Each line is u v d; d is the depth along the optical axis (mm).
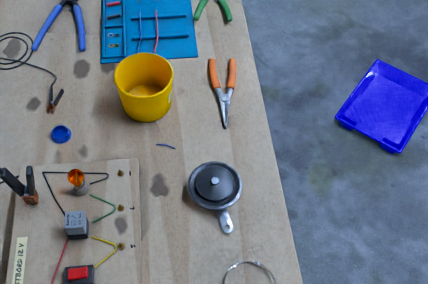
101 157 888
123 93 869
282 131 2023
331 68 2216
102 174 834
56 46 1034
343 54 2264
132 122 931
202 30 1067
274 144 1988
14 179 743
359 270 1708
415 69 2221
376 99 2118
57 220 786
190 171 875
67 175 832
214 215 829
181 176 869
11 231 807
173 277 770
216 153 896
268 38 2311
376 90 2146
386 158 1960
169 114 942
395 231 1790
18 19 1076
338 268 1711
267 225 821
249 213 832
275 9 2420
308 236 1774
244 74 1000
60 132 914
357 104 2078
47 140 905
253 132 923
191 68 1007
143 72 951
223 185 825
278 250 797
